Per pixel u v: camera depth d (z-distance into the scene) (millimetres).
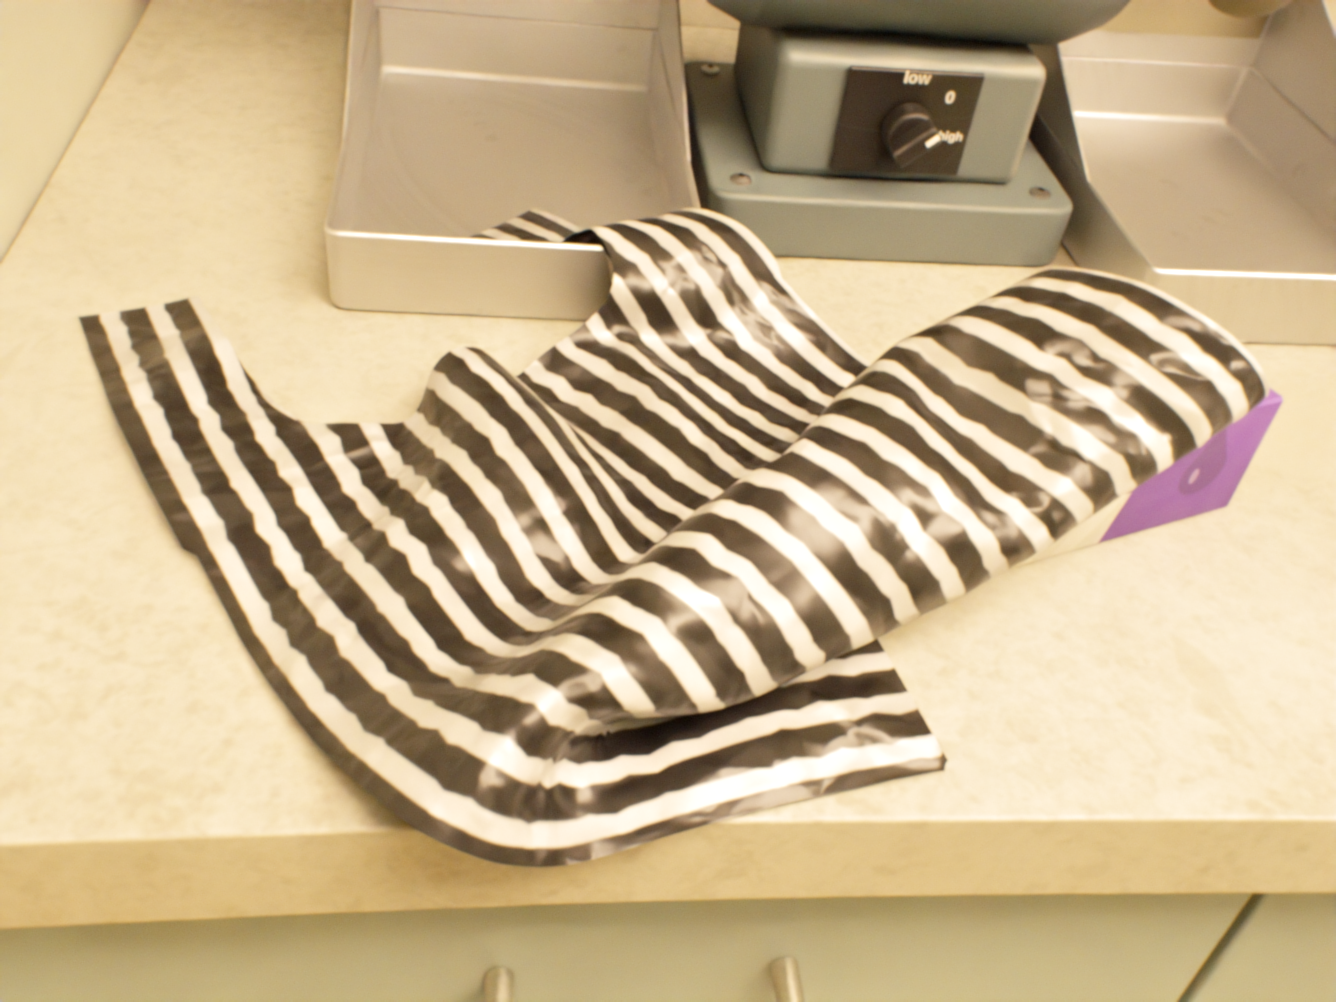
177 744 342
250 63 669
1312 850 375
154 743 341
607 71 688
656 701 324
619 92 689
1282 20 698
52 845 318
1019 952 443
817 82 545
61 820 321
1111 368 387
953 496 366
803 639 345
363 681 347
